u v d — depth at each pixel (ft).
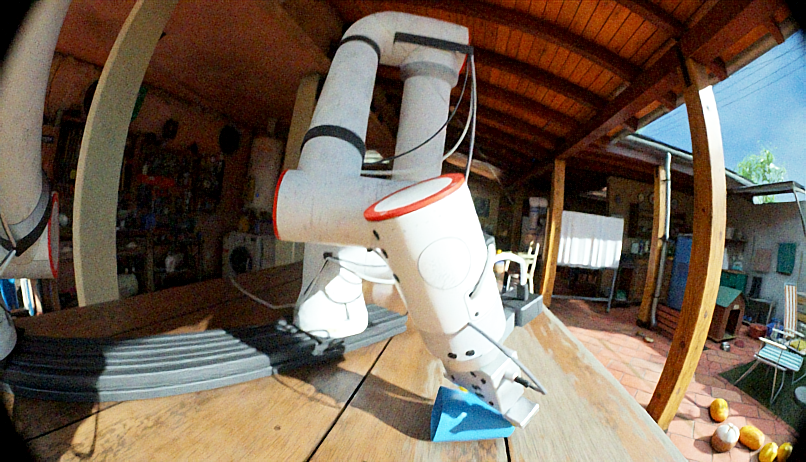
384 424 0.969
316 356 1.394
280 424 0.837
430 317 0.651
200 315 1.608
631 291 12.063
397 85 11.930
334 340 1.449
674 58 2.701
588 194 22.636
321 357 1.423
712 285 2.357
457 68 1.513
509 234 26.732
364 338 1.721
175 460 0.437
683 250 6.978
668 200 7.913
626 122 6.310
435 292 0.613
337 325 1.484
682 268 6.915
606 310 11.081
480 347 0.672
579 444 0.769
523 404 0.767
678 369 2.519
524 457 0.756
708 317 2.358
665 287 11.528
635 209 12.644
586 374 1.372
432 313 0.642
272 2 3.634
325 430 0.869
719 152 2.266
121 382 0.544
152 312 1.370
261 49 5.143
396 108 16.244
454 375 0.921
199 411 0.731
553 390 1.238
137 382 0.609
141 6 1.445
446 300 0.618
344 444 0.811
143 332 1.089
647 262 11.824
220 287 2.322
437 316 0.641
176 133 7.446
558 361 1.593
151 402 0.629
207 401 0.812
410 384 1.317
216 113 9.244
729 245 8.843
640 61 4.082
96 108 1.481
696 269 2.654
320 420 0.924
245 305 2.033
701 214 2.623
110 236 2.040
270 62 5.833
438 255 0.582
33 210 0.259
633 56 4.100
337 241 0.918
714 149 2.295
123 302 1.304
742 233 7.637
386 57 1.483
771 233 4.986
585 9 3.708
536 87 7.906
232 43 4.649
